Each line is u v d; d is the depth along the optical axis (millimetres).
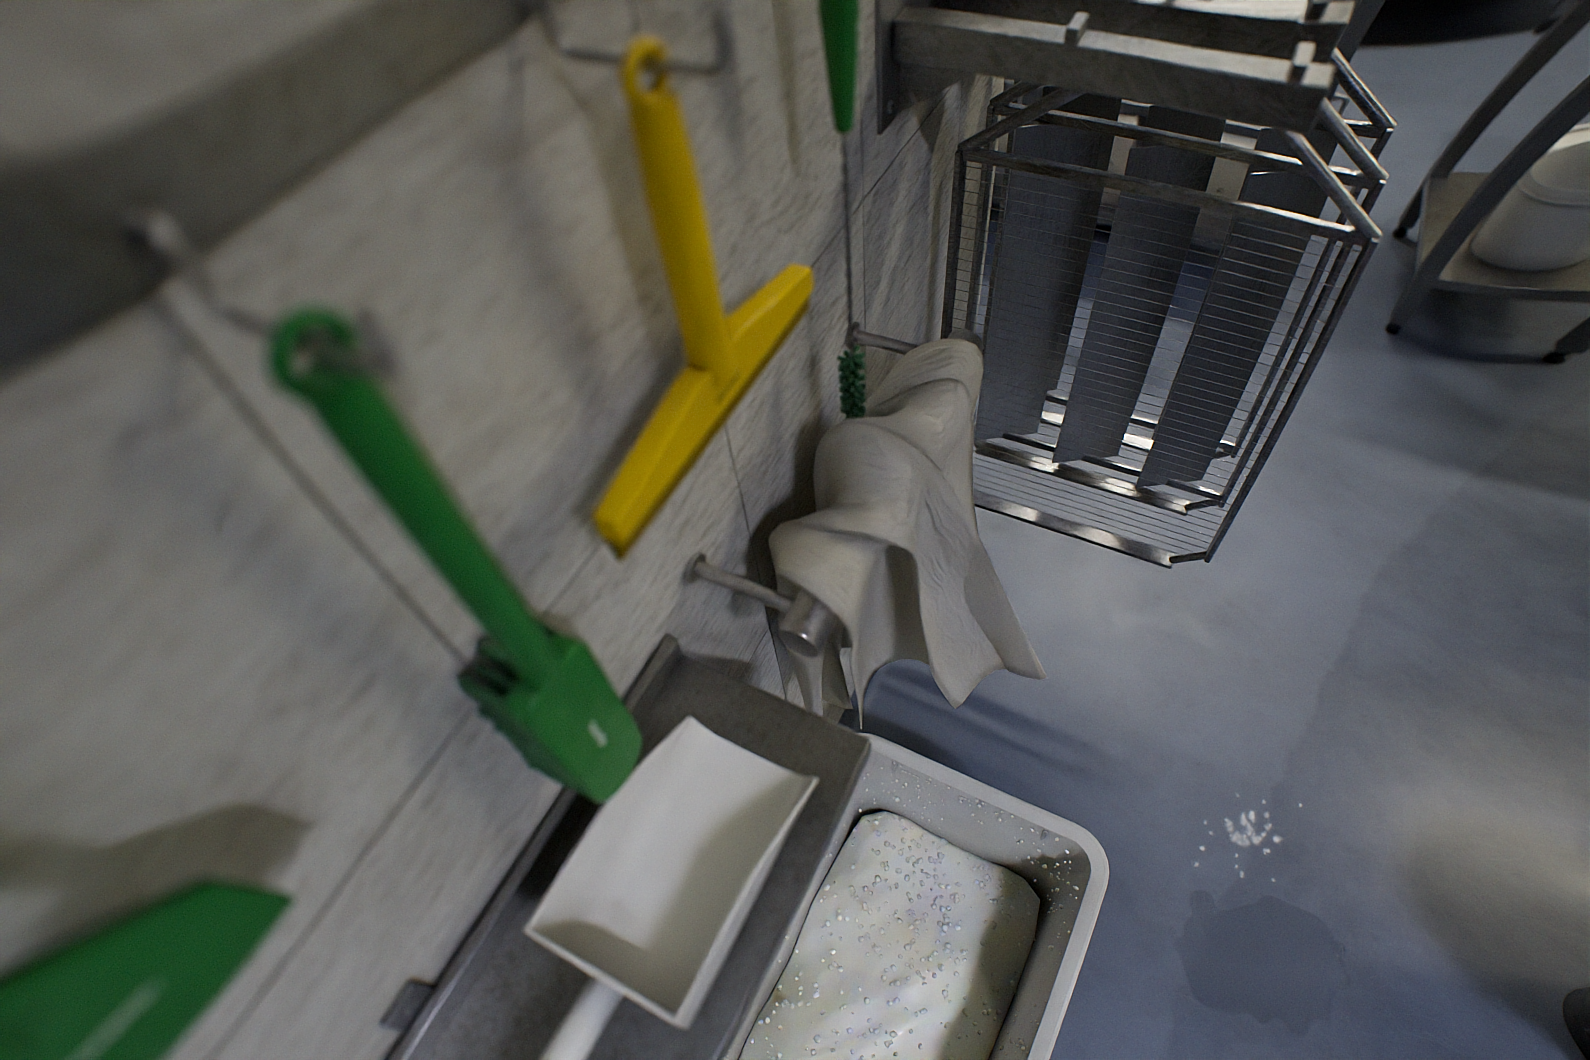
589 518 556
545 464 495
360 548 390
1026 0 751
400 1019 530
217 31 260
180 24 252
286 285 312
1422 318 2194
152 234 246
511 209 405
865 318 927
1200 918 1366
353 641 405
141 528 289
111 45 241
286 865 406
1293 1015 1265
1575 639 1603
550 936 565
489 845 579
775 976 1153
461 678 463
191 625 320
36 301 236
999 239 1241
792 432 840
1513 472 1855
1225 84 624
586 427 519
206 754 344
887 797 1249
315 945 443
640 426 576
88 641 285
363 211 332
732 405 540
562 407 492
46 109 235
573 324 476
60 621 275
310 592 371
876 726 1638
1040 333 1226
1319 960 1306
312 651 383
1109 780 1531
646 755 679
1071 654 1693
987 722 1622
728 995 566
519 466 474
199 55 258
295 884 416
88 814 307
